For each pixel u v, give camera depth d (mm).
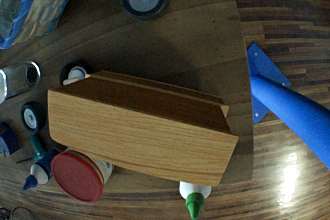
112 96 160
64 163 256
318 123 363
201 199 201
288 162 1196
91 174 250
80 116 145
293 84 1004
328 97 973
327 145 306
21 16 140
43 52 274
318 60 906
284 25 885
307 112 427
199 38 238
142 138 144
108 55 263
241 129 273
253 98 1072
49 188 1715
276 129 1126
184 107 171
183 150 142
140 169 154
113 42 255
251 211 1410
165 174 153
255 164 1239
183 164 147
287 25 880
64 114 148
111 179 346
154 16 199
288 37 907
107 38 254
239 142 281
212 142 137
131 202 1539
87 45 261
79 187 269
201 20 228
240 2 891
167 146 143
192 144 140
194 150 141
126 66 266
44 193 1784
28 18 158
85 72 267
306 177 1219
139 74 267
